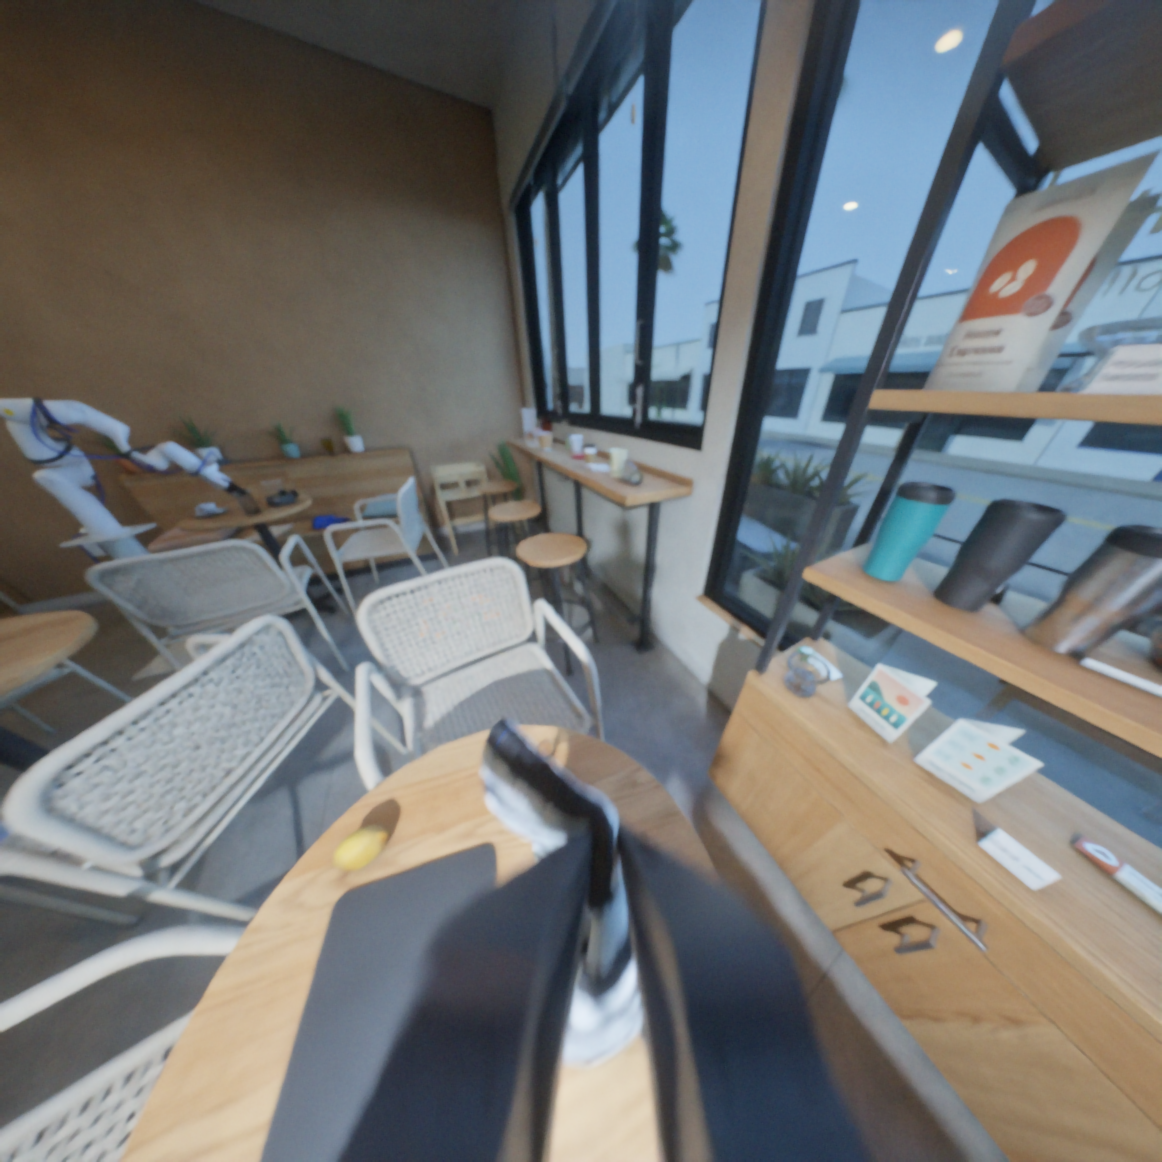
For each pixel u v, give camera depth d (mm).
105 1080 375
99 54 1245
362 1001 283
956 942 494
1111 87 274
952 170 309
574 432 2127
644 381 1447
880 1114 573
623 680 1585
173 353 1762
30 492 1728
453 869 375
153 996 677
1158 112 293
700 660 1544
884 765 582
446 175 1951
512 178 1764
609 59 1088
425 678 965
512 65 1541
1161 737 289
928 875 511
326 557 2279
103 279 1524
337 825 414
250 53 1416
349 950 311
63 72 1226
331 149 1681
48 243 1399
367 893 352
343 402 2279
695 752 1257
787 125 651
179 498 1982
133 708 499
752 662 1230
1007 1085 473
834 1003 696
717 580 1362
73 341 1567
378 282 2054
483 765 143
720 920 52
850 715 680
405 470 2594
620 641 1834
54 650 692
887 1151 540
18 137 1245
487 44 1520
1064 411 293
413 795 452
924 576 574
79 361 1606
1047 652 395
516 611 1091
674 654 1744
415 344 2320
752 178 738
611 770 492
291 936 320
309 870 370
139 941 363
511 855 393
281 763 1174
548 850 84
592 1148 225
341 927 326
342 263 1928
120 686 1469
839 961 755
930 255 350
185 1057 252
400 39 1483
